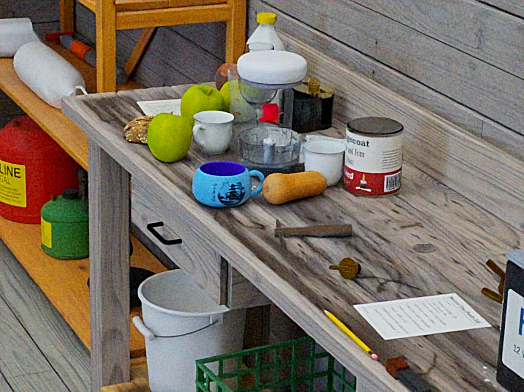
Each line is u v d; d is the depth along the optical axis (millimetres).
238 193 2767
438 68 2981
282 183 2783
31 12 5124
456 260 2585
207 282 2810
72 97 3421
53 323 4398
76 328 4098
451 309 2393
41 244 4592
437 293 2453
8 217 4812
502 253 2620
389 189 2864
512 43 2738
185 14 3696
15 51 4744
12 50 4740
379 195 2860
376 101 3143
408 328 2323
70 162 4770
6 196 4791
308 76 3418
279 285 2465
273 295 2481
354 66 3298
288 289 2451
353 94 3232
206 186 2763
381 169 2842
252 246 2618
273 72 2846
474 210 2814
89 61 4677
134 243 4671
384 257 2589
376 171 2842
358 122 2881
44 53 4371
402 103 3046
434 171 2964
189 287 3630
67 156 4753
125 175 3417
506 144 2796
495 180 2770
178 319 3399
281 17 3602
